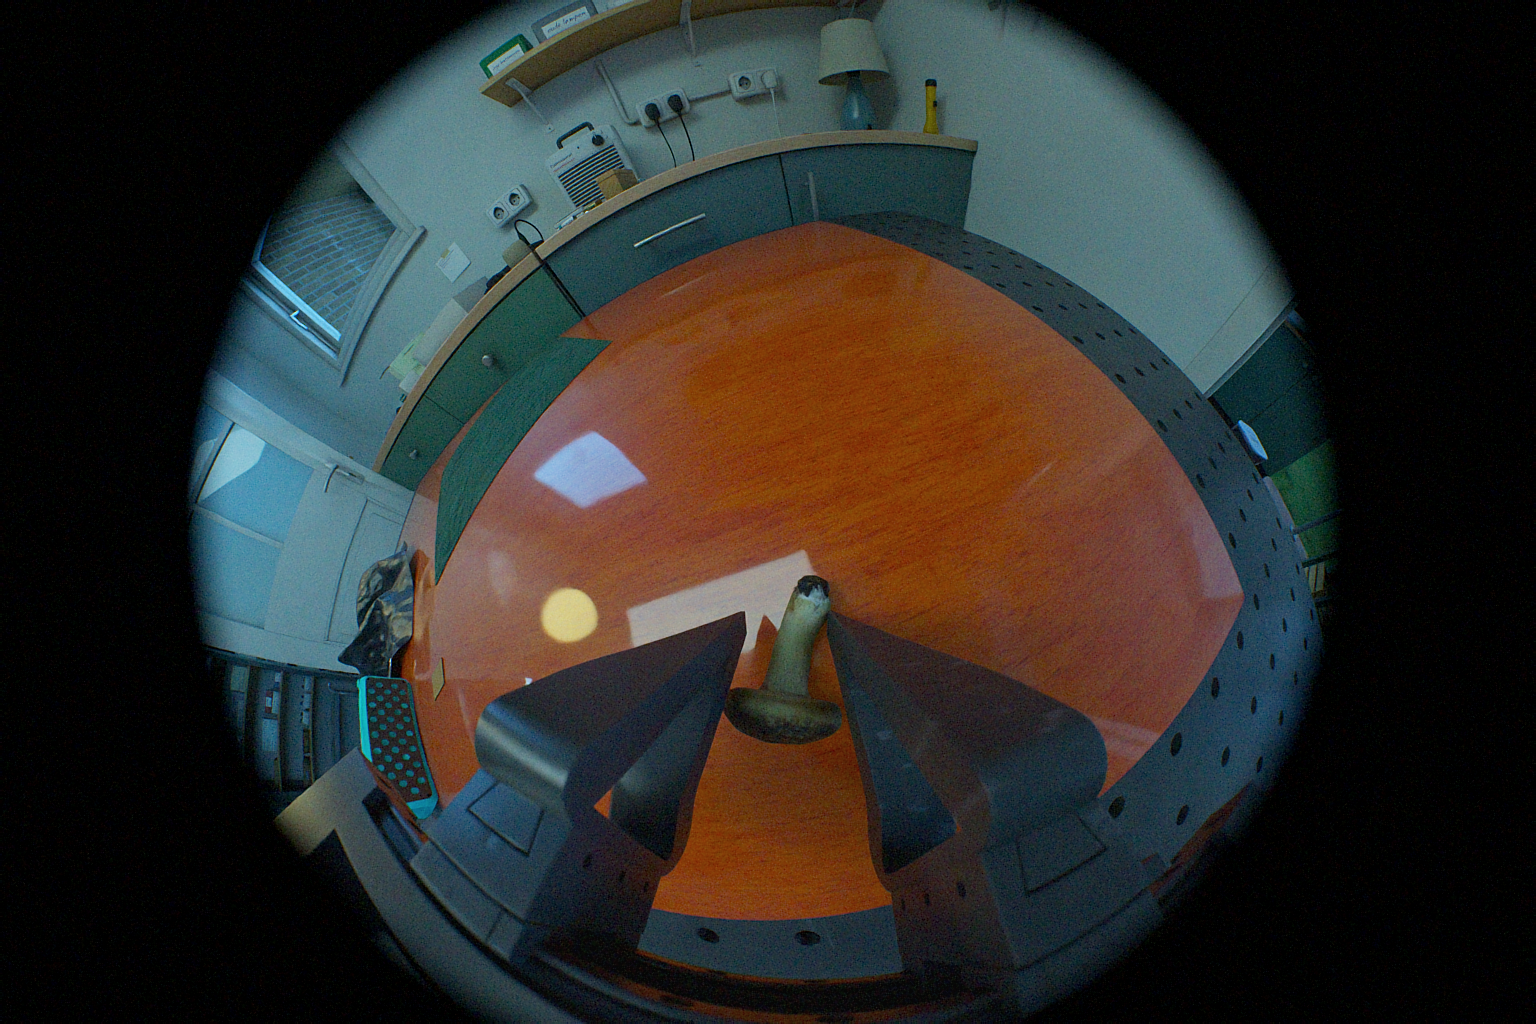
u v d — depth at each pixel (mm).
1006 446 105
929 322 153
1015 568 85
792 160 284
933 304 162
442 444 526
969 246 211
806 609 86
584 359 272
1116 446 84
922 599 92
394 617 182
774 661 82
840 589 102
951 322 149
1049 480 92
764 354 173
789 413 144
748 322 199
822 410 139
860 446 125
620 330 281
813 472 125
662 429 166
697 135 354
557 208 411
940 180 303
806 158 281
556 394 253
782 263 254
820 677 91
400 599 202
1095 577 70
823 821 66
